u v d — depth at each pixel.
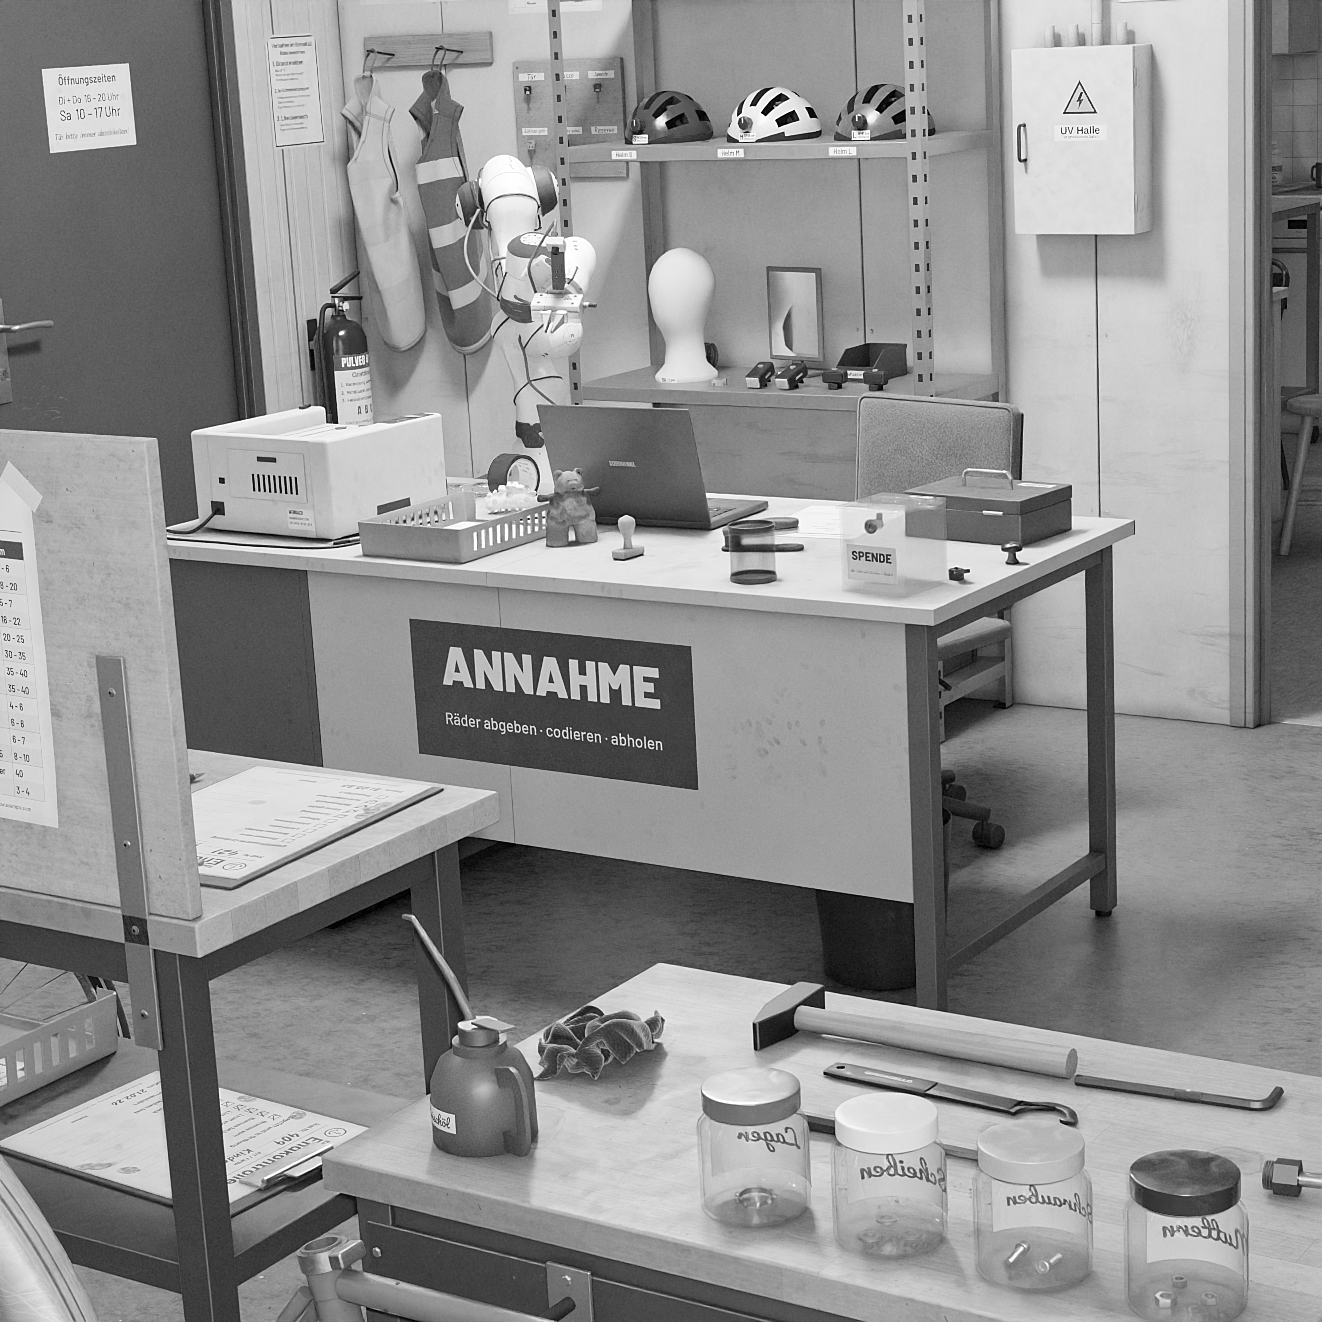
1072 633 6.693
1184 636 6.533
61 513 2.241
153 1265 2.393
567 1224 2.082
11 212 6.631
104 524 2.217
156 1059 2.846
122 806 2.274
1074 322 6.505
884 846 4.635
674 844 4.876
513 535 5.207
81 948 2.354
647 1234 2.042
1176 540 6.489
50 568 2.263
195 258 7.180
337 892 2.407
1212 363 6.340
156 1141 2.625
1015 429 5.639
